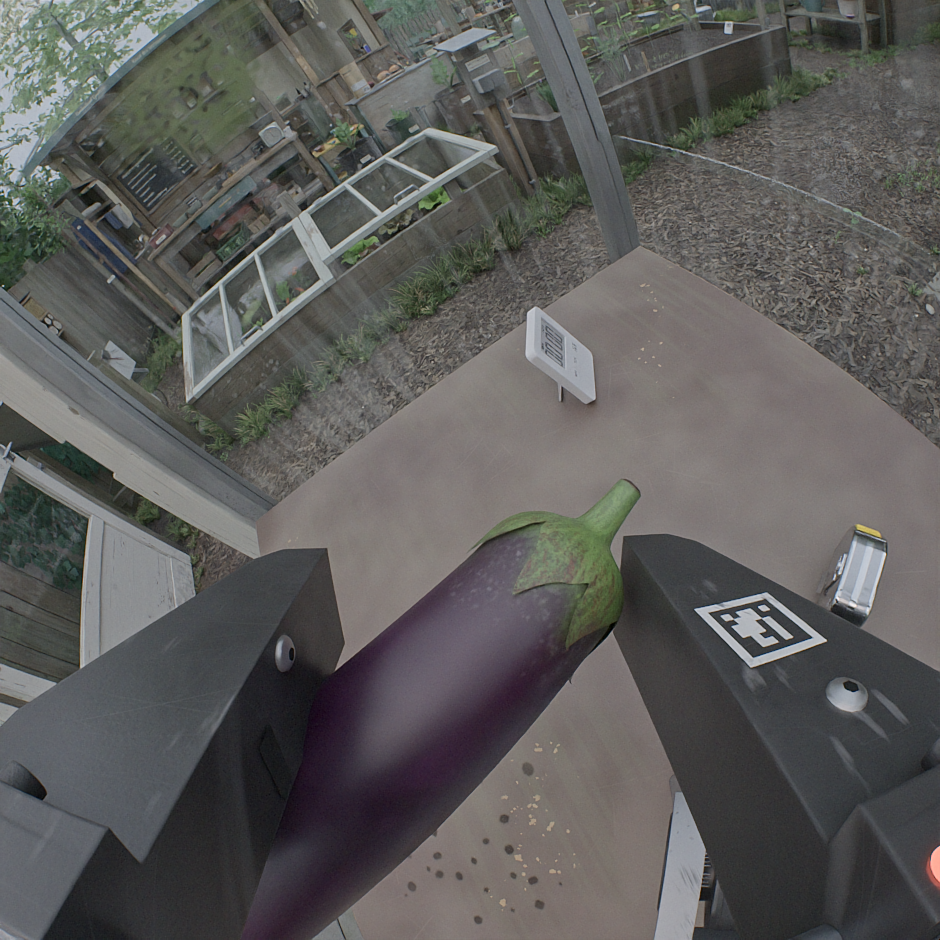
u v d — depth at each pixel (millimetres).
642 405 402
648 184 1958
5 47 6108
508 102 2366
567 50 385
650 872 211
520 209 2082
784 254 1377
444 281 2107
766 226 1485
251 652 60
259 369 2097
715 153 1885
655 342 432
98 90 1869
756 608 62
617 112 1851
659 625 72
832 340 1136
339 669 83
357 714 71
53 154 2086
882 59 1818
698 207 1712
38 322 369
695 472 347
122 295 3998
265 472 2027
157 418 516
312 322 2062
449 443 482
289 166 3630
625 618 91
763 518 303
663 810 232
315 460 1894
